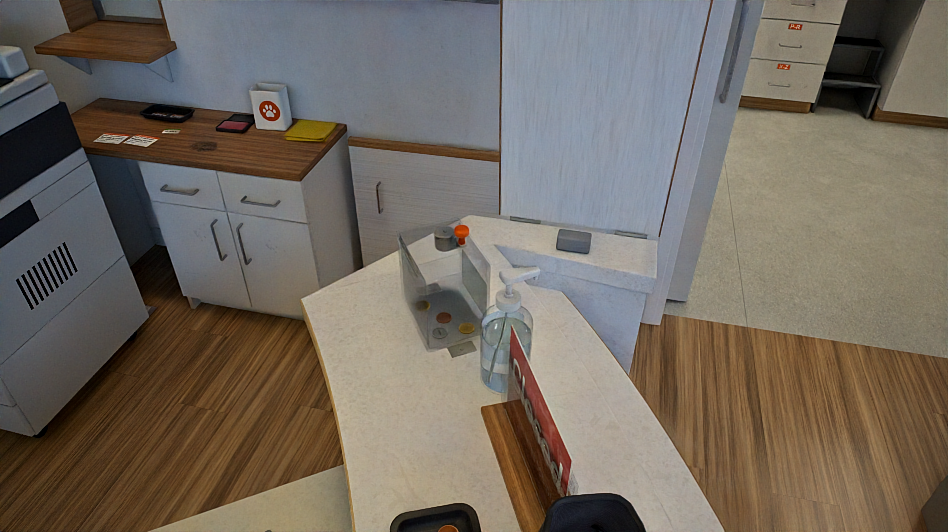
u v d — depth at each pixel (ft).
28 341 6.587
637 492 2.538
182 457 6.935
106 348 7.705
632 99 3.372
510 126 3.659
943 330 8.563
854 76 13.902
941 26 12.324
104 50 7.608
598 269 3.734
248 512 3.757
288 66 7.710
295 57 7.617
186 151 7.390
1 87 5.924
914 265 9.722
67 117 6.650
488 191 7.728
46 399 6.919
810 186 11.609
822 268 9.656
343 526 3.691
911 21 12.604
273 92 7.520
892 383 7.805
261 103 7.637
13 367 6.447
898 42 13.101
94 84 8.569
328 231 7.948
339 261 8.426
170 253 8.229
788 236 10.331
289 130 7.732
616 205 3.846
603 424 2.807
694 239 8.369
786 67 13.477
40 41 8.366
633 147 3.559
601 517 1.673
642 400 3.248
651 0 3.015
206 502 6.503
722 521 6.351
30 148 6.272
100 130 7.840
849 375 7.914
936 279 9.448
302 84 7.809
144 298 9.056
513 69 3.421
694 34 3.071
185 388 7.723
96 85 8.571
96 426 7.256
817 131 13.441
